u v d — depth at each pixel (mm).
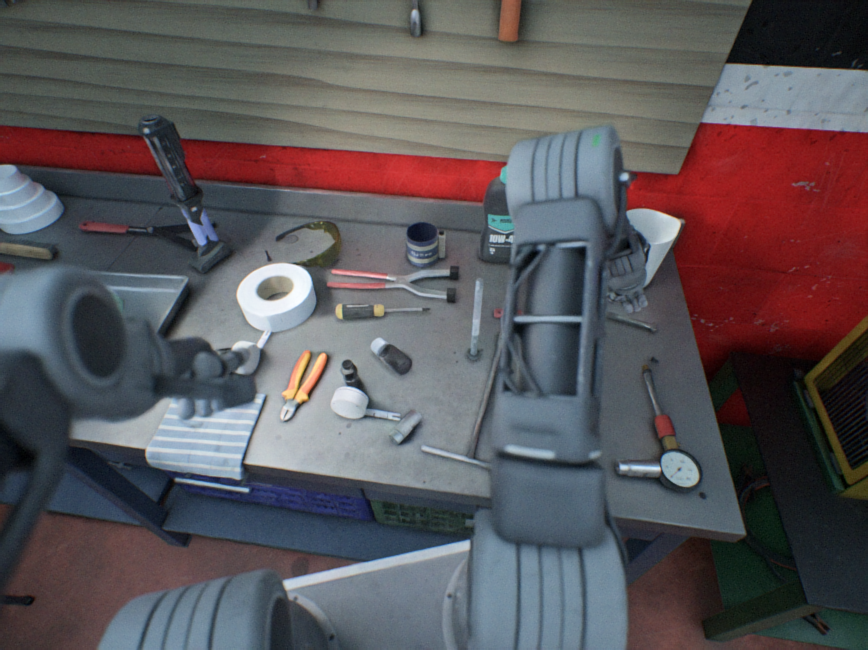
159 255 1178
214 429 861
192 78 1032
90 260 1167
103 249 1194
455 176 1136
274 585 387
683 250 1200
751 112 933
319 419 879
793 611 1048
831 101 898
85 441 859
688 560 1513
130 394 269
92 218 1276
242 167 1206
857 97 886
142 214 1286
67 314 212
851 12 793
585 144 414
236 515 1437
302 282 1037
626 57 878
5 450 184
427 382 930
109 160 1252
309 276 1048
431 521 1333
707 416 877
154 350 307
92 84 1077
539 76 925
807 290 1237
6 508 1635
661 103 930
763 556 1388
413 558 592
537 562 360
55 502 1466
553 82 930
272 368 954
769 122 942
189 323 1033
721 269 1227
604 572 356
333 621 515
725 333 1397
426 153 1084
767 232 1126
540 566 360
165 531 1439
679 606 1431
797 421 1249
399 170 1146
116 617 350
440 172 1134
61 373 205
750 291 1267
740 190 1057
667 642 1373
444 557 556
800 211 1074
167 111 1101
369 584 538
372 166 1149
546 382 397
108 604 1445
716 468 813
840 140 948
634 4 816
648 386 900
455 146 1061
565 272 416
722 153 1002
